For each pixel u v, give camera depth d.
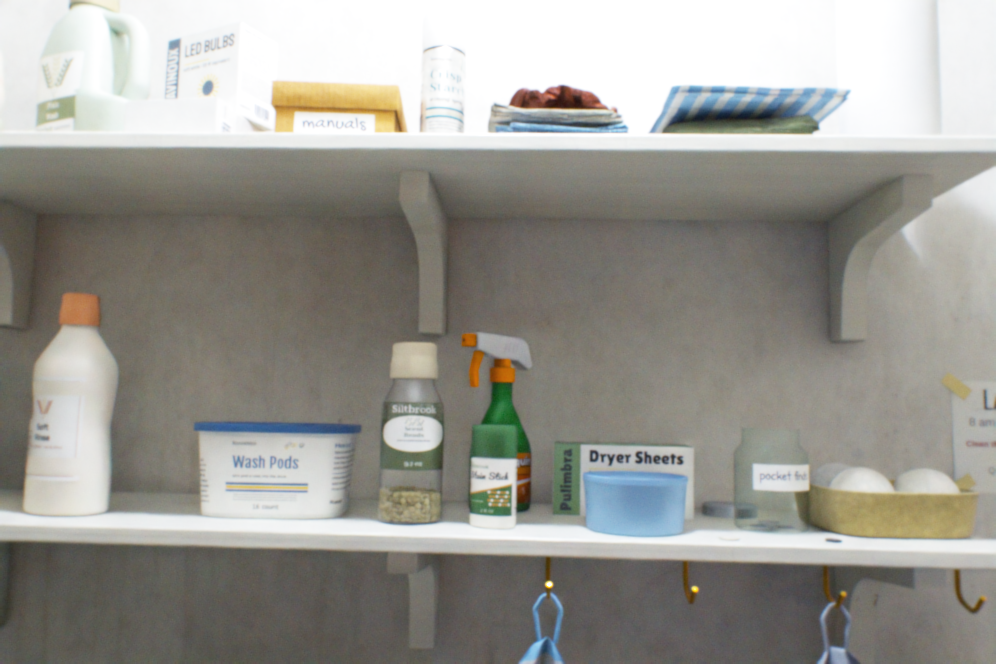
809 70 1.128
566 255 1.118
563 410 1.097
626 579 1.070
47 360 0.882
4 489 1.112
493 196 1.009
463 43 0.915
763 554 0.776
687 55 1.138
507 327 1.112
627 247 1.115
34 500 0.866
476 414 1.102
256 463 0.879
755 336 1.094
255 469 0.879
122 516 0.875
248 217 1.145
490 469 0.844
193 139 0.846
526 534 0.808
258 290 1.134
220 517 0.879
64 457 0.865
